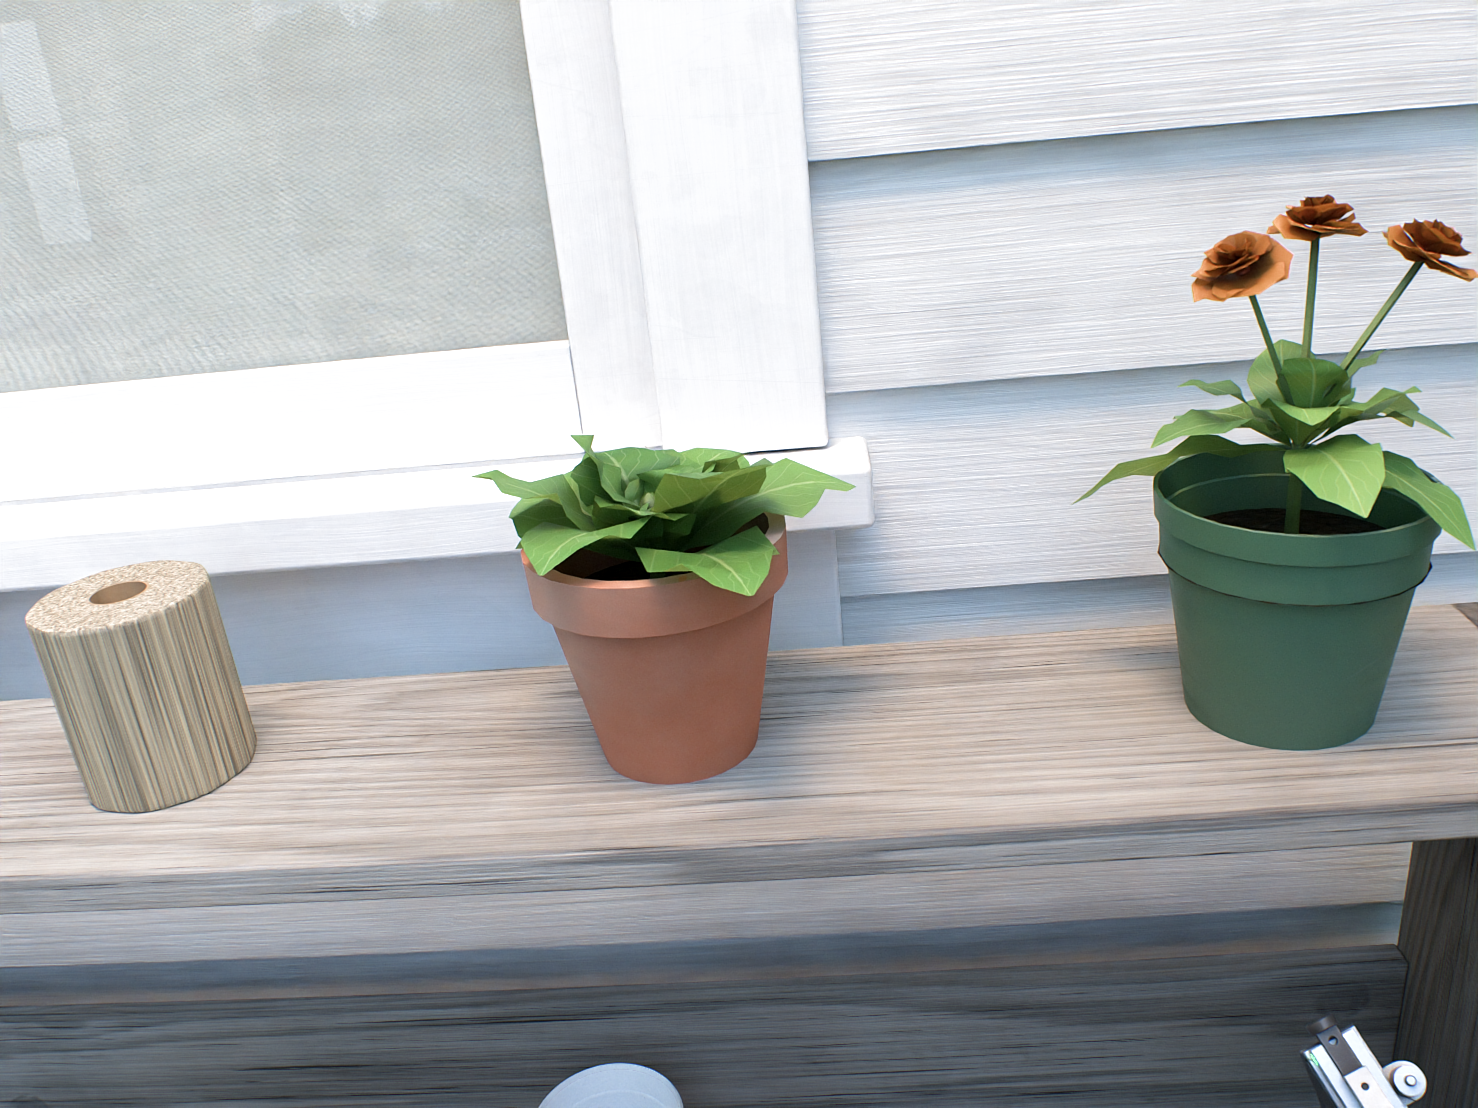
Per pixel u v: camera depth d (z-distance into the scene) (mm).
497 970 783
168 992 802
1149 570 650
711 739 498
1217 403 620
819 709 552
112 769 515
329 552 619
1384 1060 675
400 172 615
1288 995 660
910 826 463
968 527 647
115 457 660
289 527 615
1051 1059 684
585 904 753
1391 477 439
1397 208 578
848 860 465
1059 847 459
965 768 496
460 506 606
